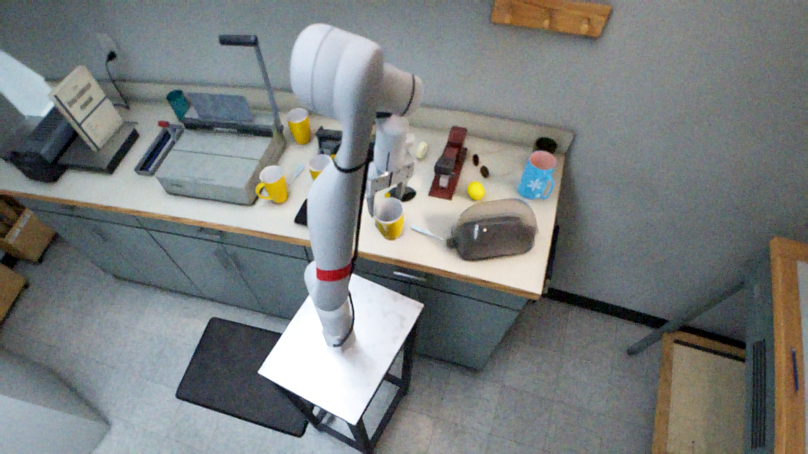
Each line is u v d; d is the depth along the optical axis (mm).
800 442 859
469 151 1245
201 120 1260
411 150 1270
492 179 1198
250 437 1953
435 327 1599
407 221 1175
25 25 1321
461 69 1076
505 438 1823
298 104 1360
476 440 1835
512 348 1956
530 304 2021
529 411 1850
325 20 1055
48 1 1203
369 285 1110
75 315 2322
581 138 1147
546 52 952
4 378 1563
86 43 1342
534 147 1115
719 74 844
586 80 982
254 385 2023
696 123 971
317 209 548
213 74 1346
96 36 1297
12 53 1472
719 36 775
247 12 1091
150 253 1795
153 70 1394
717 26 760
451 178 1198
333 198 519
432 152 1258
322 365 1048
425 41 1031
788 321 956
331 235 589
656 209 1280
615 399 1821
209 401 2023
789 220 1109
